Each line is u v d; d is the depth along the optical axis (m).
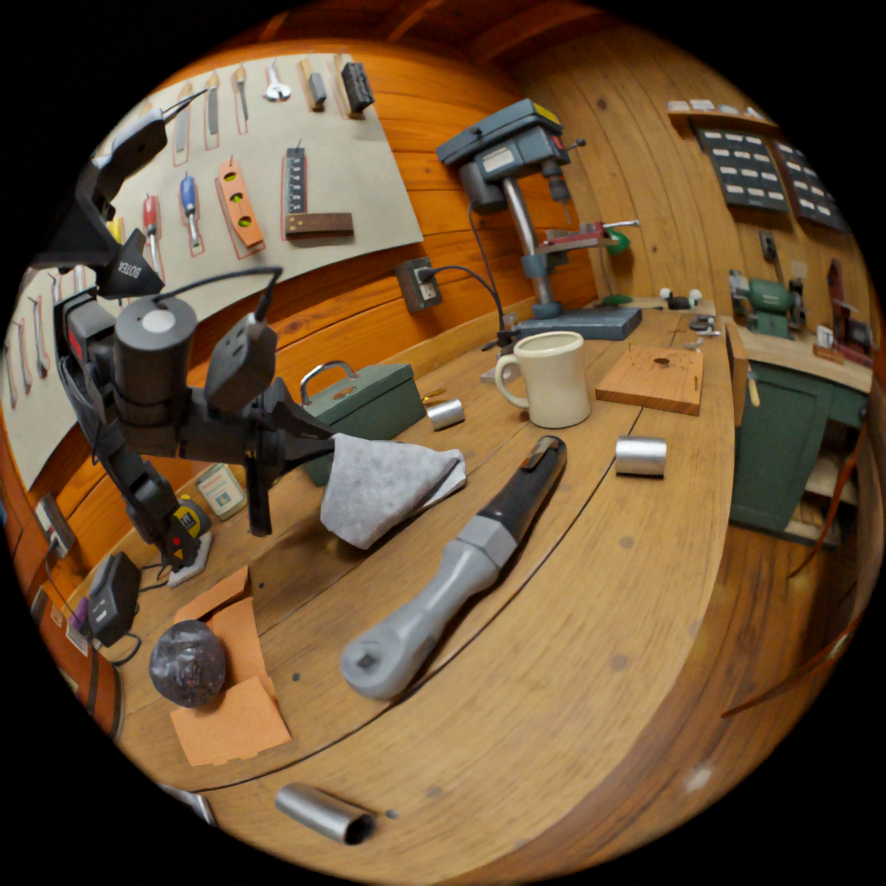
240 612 0.201
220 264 0.335
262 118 0.241
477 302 0.765
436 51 0.374
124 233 0.166
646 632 0.114
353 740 0.099
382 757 0.088
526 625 0.151
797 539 0.505
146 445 0.128
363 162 0.433
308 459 0.254
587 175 0.890
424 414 0.464
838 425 0.380
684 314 0.585
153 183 0.160
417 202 0.579
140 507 0.205
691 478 0.191
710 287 0.795
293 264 0.424
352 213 0.463
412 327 0.654
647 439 0.209
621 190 0.832
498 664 0.133
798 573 0.413
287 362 0.492
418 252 0.618
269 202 0.351
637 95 0.371
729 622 0.521
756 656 0.331
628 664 0.103
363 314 0.572
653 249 0.912
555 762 0.069
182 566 0.263
